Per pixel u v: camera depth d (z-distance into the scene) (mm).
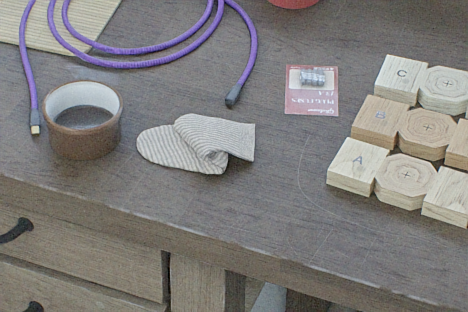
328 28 1683
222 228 1422
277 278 1415
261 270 1417
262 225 1426
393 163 1470
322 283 1393
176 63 1629
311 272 1389
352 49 1652
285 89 1594
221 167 1472
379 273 1377
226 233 1417
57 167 1490
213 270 1526
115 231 1469
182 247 1443
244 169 1490
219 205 1448
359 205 1450
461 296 1355
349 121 1552
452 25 1690
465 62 1635
